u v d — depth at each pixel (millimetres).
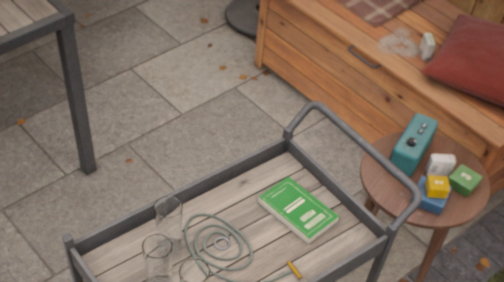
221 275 1586
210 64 3153
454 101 2372
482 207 2080
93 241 1614
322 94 2884
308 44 2787
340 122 1689
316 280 1535
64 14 2135
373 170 2158
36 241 2544
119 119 2930
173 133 2887
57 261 2494
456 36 2419
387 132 2686
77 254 1563
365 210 1656
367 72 2599
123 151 2820
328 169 2787
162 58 3171
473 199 2098
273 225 1675
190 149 2835
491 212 2674
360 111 2749
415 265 2518
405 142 2085
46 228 2581
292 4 2703
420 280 2308
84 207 2643
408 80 2431
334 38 2646
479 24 2451
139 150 2825
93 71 3108
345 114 2833
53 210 2632
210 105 2992
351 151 2849
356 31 2589
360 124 2791
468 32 2414
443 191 2016
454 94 2401
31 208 2635
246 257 1617
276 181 1759
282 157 1808
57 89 3033
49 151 2812
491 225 2636
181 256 1615
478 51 2343
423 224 2036
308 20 2710
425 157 2197
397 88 2518
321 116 2968
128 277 1577
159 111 2963
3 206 2639
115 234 1647
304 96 3040
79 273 1607
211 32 3293
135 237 1644
